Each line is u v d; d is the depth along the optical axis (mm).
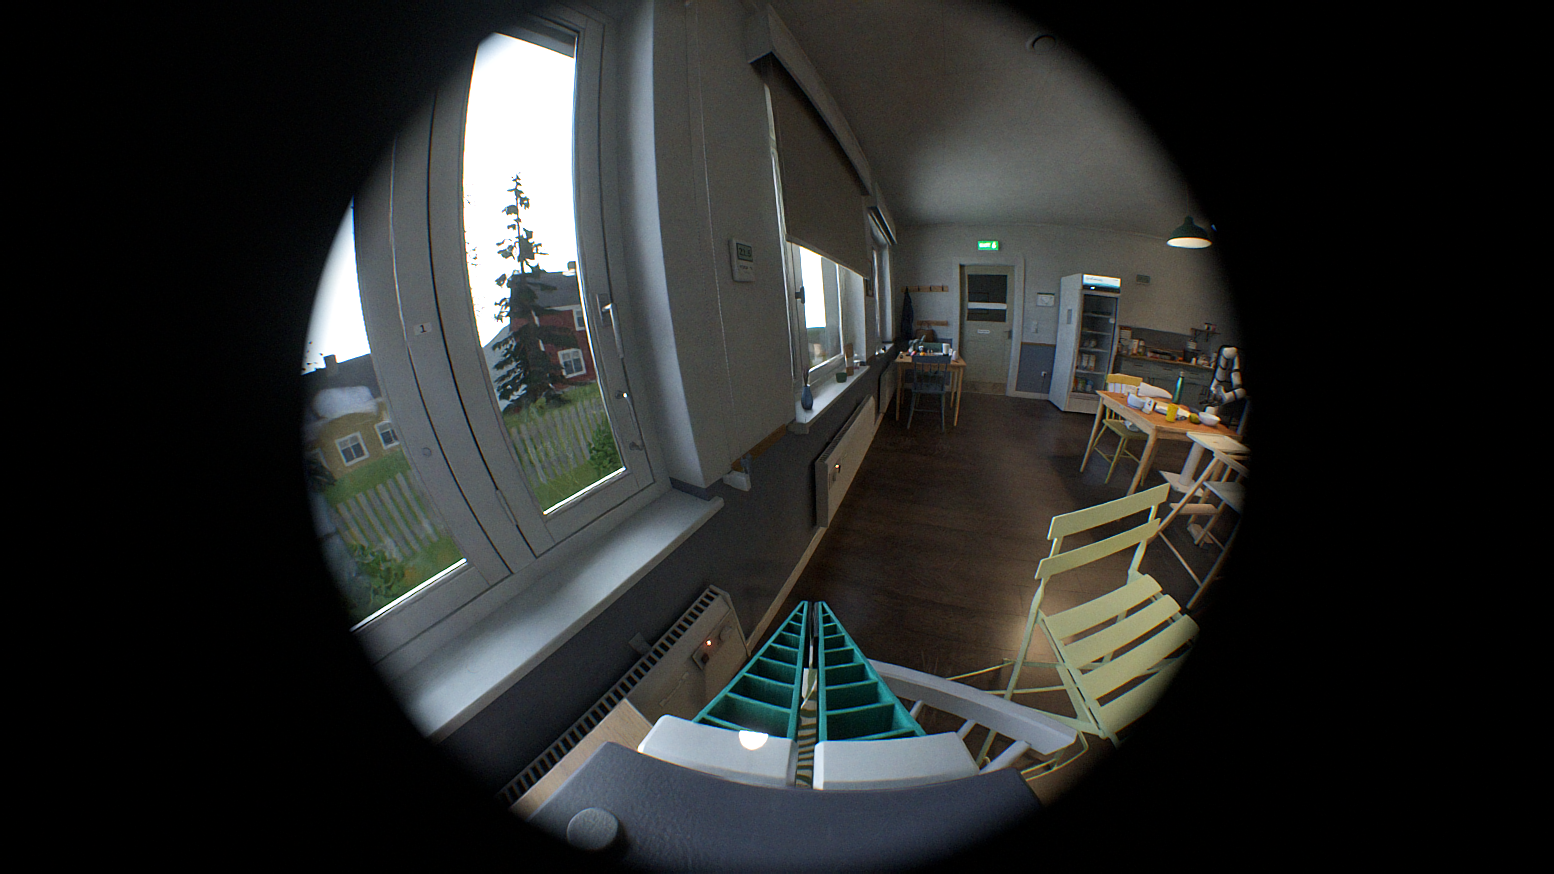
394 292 195
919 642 899
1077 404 2634
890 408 3643
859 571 1331
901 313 4128
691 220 552
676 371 601
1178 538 730
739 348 772
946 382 4127
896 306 4127
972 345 3789
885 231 2872
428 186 201
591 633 408
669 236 510
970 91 828
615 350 596
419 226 199
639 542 567
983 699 202
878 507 1809
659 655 492
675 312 561
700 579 700
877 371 2811
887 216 2590
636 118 408
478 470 349
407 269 203
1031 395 3433
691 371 624
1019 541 1251
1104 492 1352
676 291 554
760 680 56
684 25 340
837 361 2063
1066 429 2369
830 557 1454
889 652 889
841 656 71
